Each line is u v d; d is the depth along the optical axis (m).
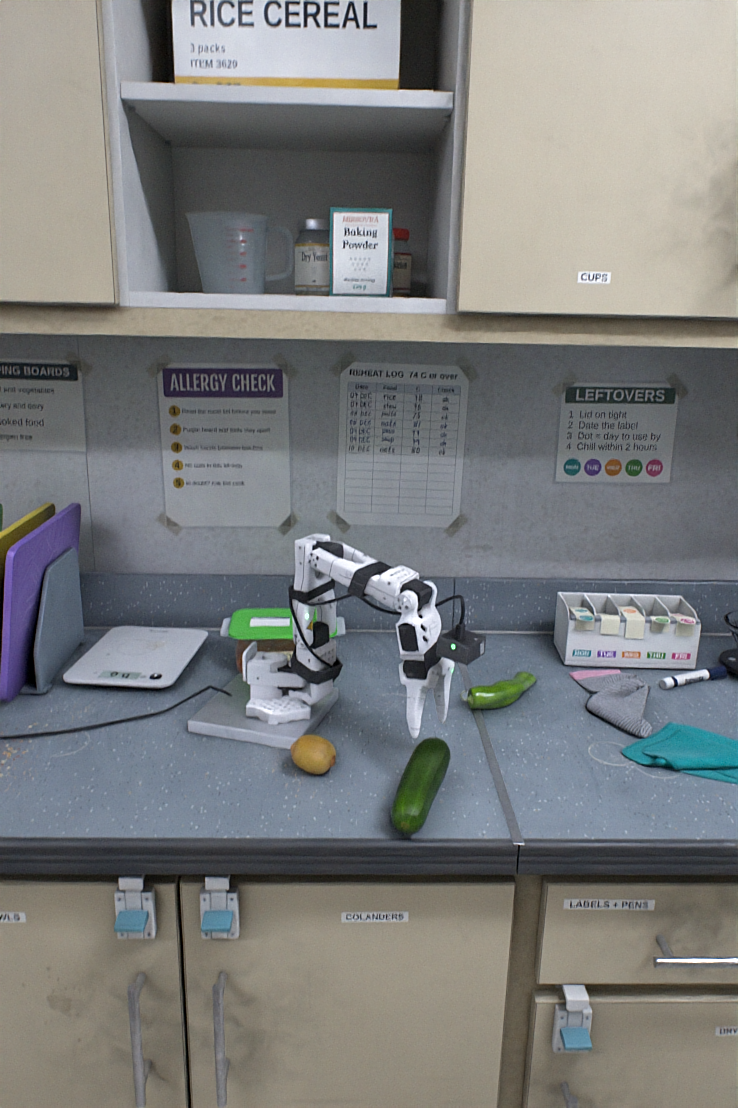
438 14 1.176
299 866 0.881
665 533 1.455
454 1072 1.001
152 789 0.967
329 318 1.029
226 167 1.254
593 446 1.406
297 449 1.397
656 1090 1.017
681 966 0.912
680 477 1.427
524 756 1.058
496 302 1.011
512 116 0.954
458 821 0.919
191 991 0.958
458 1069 1.000
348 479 1.411
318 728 1.118
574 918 0.943
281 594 1.441
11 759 1.025
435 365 1.362
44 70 0.929
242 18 1.049
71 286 0.993
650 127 0.961
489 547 1.454
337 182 1.264
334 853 0.877
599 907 0.939
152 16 1.115
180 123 1.088
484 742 1.089
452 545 1.451
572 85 0.947
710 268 1.006
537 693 1.237
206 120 1.068
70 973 0.946
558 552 1.459
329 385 1.368
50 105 0.939
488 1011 0.977
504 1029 1.009
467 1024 0.981
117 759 1.030
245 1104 1.007
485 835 0.895
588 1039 0.954
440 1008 0.974
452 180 0.990
